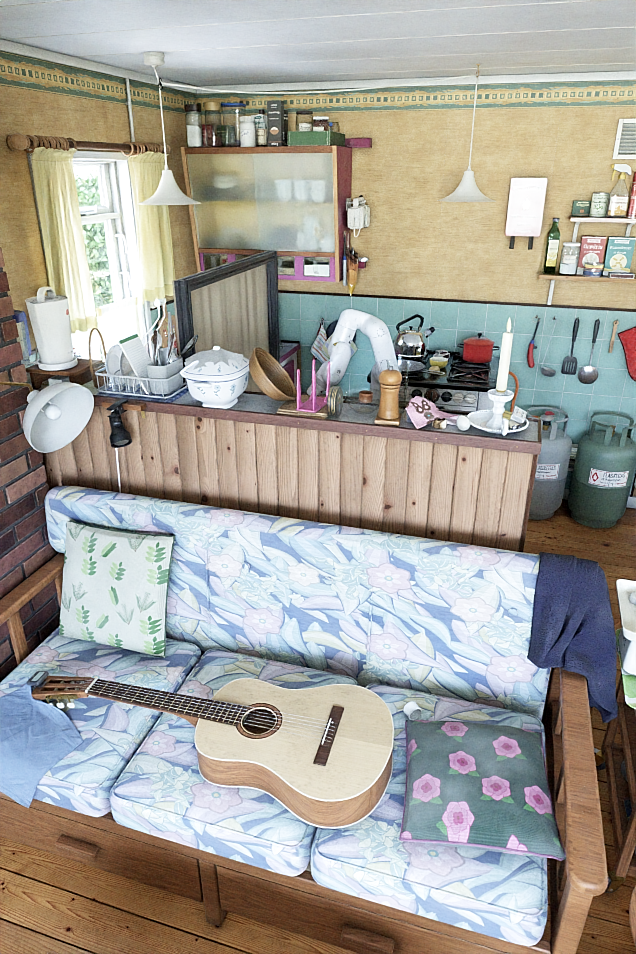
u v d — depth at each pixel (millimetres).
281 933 1644
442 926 1393
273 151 3165
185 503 2005
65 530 2093
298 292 3773
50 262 2437
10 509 2038
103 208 3017
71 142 2466
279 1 1728
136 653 1988
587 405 3565
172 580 2030
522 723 1729
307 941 1626
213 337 2540
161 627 1947
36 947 1611
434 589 1773
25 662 1946
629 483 3402
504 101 3101
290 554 1874
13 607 1930
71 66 2556
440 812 1384
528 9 1810
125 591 1919
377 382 2646
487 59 2627
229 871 1543
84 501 2052
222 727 1594
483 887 1333
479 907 1315
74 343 2823
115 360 2142
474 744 1528
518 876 1350
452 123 3204
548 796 1423
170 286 3299
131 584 1914
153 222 3077
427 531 1953
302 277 3469
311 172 3172
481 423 1867
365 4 1760
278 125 3129
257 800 1515
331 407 1891
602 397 3525
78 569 1964
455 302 3545
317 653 1955
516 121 3121
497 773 1451
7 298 1915
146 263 3093
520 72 2974
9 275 2386
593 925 1658
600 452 3328
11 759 1625
